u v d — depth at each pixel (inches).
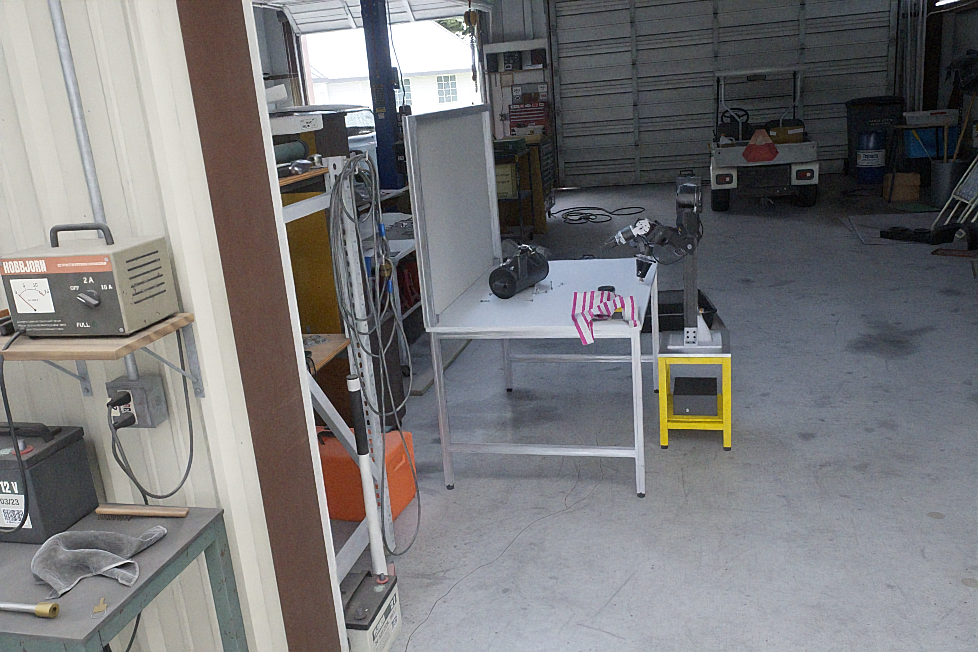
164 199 68.04
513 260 149.92
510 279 151.12
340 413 160.07
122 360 74.85
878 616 104.09
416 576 121.56
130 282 62.51
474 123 169.28
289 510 78.93
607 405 178.44
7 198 72.63
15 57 67.62
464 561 124.32
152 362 74.11
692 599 110.67
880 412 162.96
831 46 479.55
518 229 367.56
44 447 69.08
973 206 295.38
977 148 348.26
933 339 201.05
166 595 81.67
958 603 105.19
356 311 117.58
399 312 203.02
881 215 355.70
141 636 82.77
